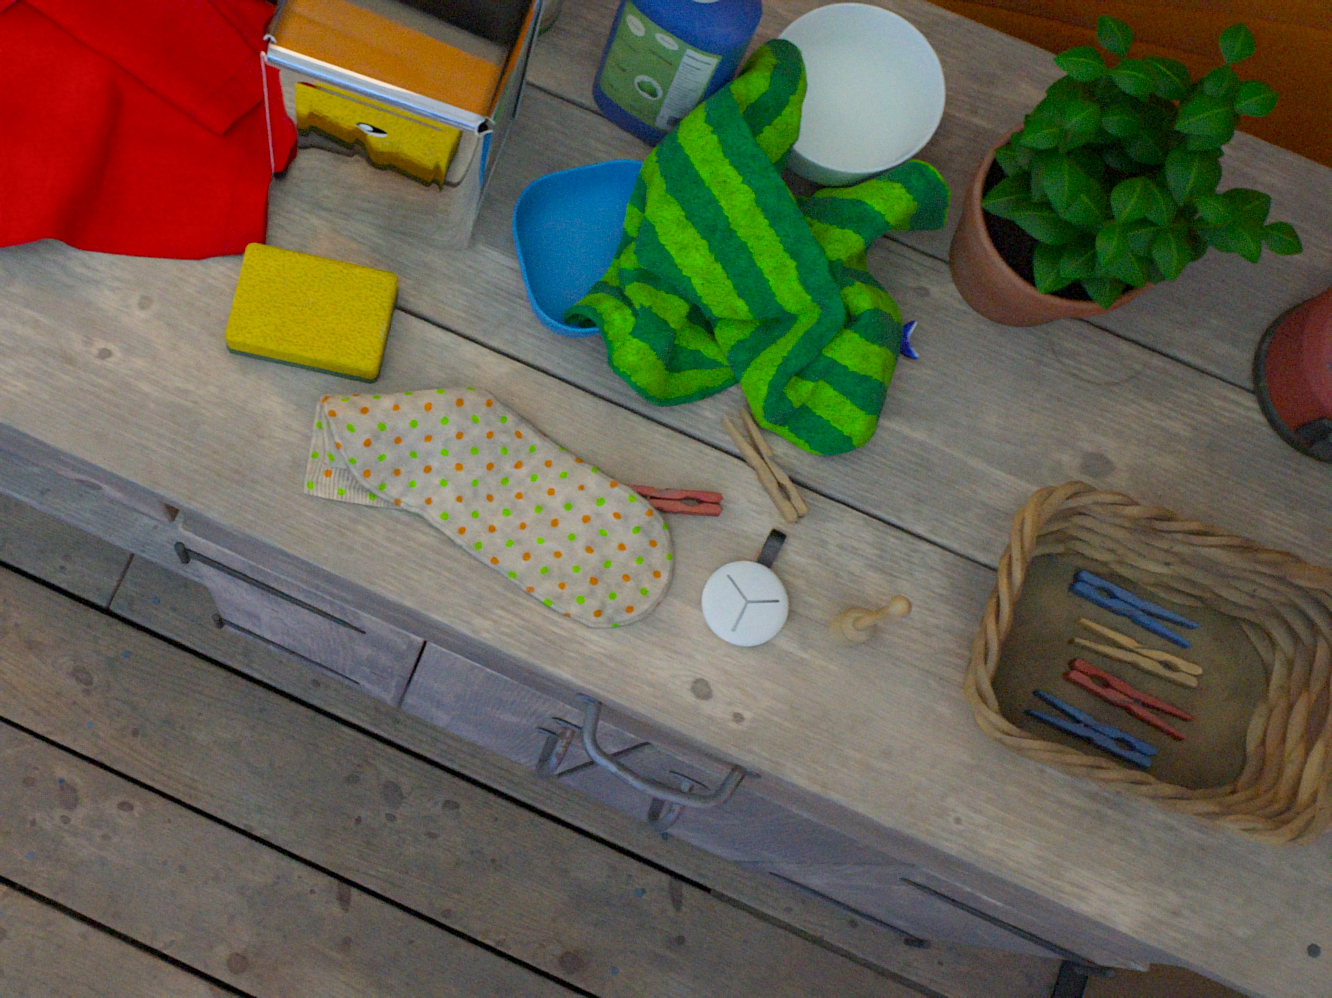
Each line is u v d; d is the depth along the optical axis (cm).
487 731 166.6
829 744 102.7
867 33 106.1
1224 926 100.7
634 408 106.7
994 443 106.0
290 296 104.6
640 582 103.8
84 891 187.2
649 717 103.3
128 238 108.3
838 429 103.8
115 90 109.5
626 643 103.9
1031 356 107.0
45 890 187.3
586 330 102.6
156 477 105.8
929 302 107.6
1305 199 108.9
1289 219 108.7
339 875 189.9
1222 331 107.3
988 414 106.3
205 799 189.0
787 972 185.4
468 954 185.9
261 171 108.2
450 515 104.3
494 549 104.3
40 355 107.3
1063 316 99.4
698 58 96.7
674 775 132.5
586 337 107.3
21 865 187.8
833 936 186.1
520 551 104.3
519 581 104.1
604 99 108.1
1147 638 103.1
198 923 186.6
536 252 107.5
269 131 101.6
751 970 185.5
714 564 104.7
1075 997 184.4
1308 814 94.0
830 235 101.0
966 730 102.8
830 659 103.6
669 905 186.8
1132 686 102.5
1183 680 101.6
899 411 106.4
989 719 94.4
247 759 189.8
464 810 188.8
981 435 106.0
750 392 102.0
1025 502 105.3
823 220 101.8
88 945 186.2
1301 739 98.0
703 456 105.9
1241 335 107.3
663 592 103.9
